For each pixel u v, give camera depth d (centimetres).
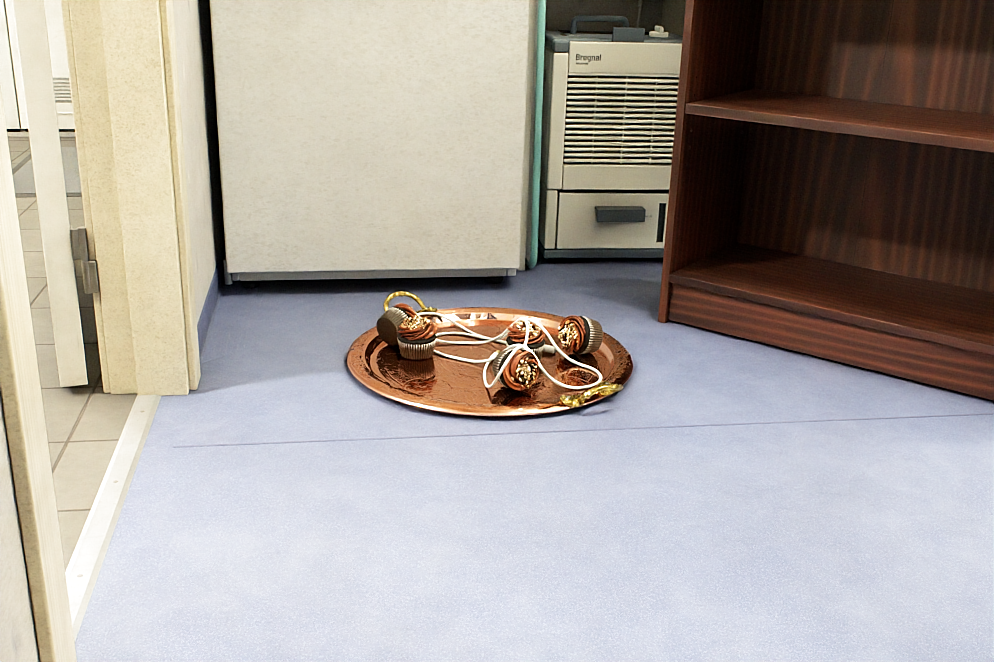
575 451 153.3
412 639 111.1
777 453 154.6
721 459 152.3
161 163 154.7
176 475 143.0
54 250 157.5
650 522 135.1
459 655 108.8
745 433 160.7
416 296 205.1
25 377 75.8
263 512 134.5
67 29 148.1
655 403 170.2
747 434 160.4
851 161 207.0
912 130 169.9
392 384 174.1
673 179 196.9
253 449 150.9
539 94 220.7
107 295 161.5
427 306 211.8
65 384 164.8
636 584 121.9
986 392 174.4
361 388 172.4
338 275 218.6
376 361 183.3
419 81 203.7
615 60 227.0
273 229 209.5
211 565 122.9
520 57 205.0
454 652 109.3
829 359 189.3
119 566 122.2
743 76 209.2
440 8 199.5
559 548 128.6
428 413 164.1
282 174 205.9
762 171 218.5
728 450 155.1
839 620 116.5
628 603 118.3
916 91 196.4
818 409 169.9
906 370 181.4
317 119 203.3
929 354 178.3
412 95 204.4
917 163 199.7
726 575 124.2
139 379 165.8
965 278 200.0
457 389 172.9
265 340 191.4
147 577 120.3
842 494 143.5
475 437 156.6
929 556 129.4
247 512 134.4
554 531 132.3
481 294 220.0
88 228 158.2
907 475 149.3
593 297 220.3
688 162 198.4
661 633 113.3
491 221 215.7
